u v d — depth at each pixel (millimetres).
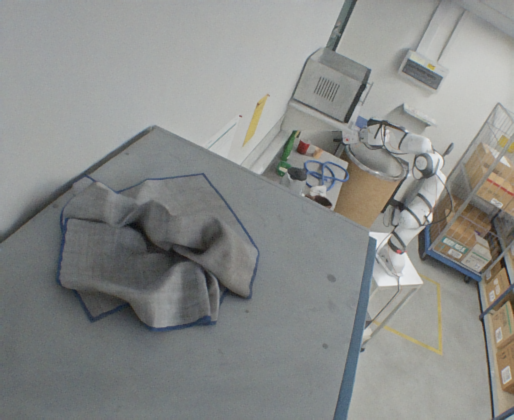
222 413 332
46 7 303
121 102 529
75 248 406
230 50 856
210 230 444
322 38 2223
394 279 2146
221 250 426
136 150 584
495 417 2491
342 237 594
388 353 2782
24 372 291
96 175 511
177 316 391
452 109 3623
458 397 2646
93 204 405
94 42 401
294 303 463
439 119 3729
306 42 1765
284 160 2514
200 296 404
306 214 607
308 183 2397
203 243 435
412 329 3054
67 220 404
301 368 397
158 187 534
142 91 572
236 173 626
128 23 444
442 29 3234
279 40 1248
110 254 421
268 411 348
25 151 377
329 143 4301
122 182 519
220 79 893
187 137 874
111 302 377
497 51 3150
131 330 364
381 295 3244
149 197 509
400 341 2911
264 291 462
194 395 337
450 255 3674
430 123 3559
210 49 743
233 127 1235
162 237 415
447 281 3726
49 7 306
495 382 2725
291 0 1127
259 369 380
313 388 383
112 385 315
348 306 488
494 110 3395
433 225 3892
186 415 319
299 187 2034
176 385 338
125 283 400
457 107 3593
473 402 2647
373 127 2139
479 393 2734
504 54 3138
